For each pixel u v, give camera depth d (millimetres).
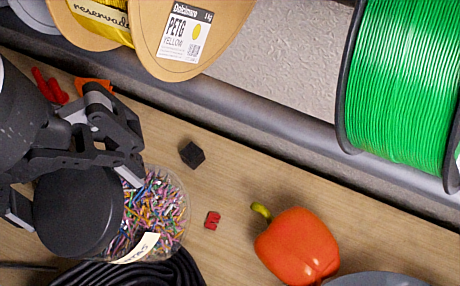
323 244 935
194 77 641
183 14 589
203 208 1050
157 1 554
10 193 661
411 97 474
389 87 476
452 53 453
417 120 481
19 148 556
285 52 930
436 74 461
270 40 925
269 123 619
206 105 639
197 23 611
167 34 580
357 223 1016
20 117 549
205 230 1036
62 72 1176
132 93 1198
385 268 985
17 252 1052
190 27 605
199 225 1040
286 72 960
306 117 614
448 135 477
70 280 961
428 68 462
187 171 1078
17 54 1201
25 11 610
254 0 683
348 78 486
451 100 463
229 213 1043
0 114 534
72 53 681
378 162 591
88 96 582
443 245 990
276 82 988
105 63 668
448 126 473
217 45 654
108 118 584
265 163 1070
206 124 1161
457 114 457
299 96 987
